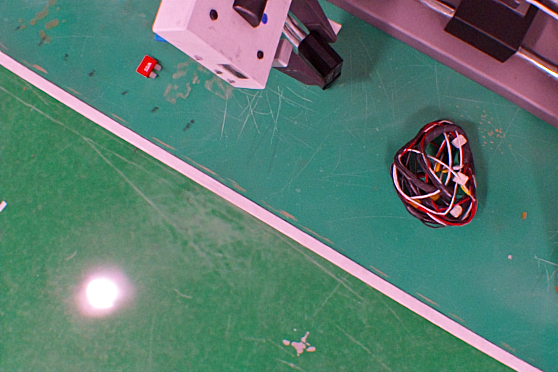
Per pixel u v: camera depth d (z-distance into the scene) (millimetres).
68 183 1245
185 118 434
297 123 431
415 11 416
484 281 412
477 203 419
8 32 448
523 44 410
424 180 423
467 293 412
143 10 446
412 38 417
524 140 424
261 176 427
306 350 1185
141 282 1214
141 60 441
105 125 435
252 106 434
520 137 424
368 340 1184
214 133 432
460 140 400
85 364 1196
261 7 291
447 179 388
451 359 1173
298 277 1204
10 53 446
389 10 417
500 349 406
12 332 1209
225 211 1226
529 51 410
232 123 433
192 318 1201
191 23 260
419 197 400
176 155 431
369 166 425
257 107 434
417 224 419
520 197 419
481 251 415
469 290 412
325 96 433
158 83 438
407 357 1177
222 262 1213
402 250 417
